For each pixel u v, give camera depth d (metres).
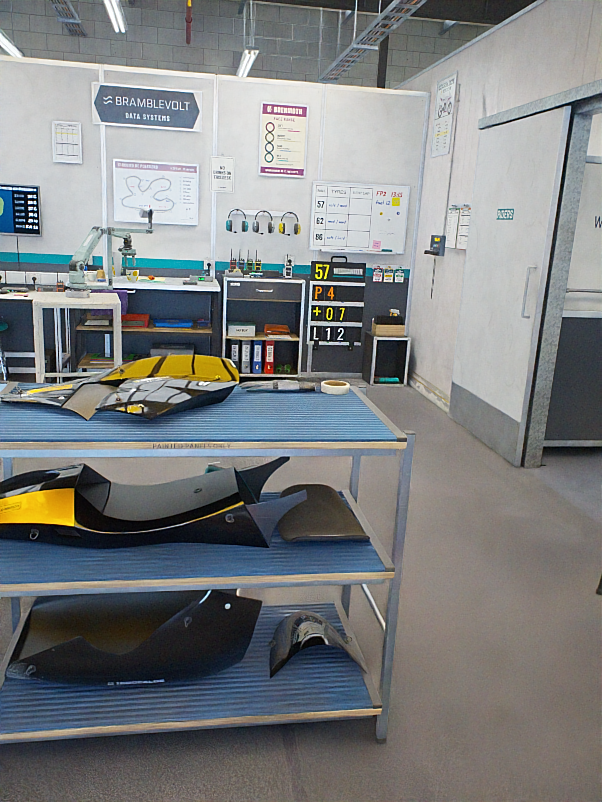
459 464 4.424
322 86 6.024
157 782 1.837
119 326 4.923
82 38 9.070
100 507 1.902
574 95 3.764
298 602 2.729
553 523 3.599
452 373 5.617
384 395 6.118
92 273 5.612
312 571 1.825
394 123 6.197
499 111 4.831
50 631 2.173
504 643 2.531
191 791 1.814
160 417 1.829
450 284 5.677
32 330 6.179
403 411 5.621
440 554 3.191
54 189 5.910
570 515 3.713
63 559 1.814
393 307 6.632
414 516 3.594
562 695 2.266
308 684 2.034
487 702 2.212
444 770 1.927
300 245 6.346
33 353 6.160
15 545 1.878
